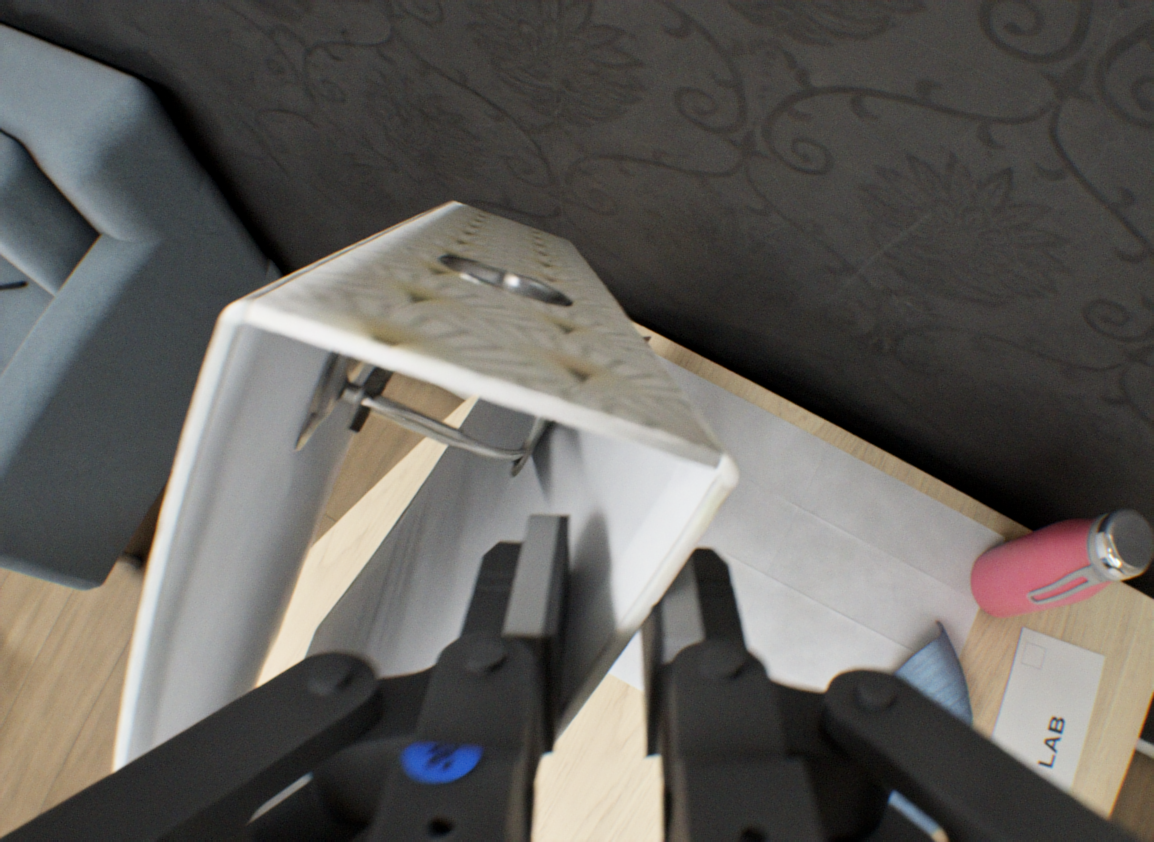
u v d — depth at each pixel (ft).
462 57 1.943
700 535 0.339
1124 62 1.003
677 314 2.612
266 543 0.689
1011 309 1.688
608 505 0.455
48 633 4.480
